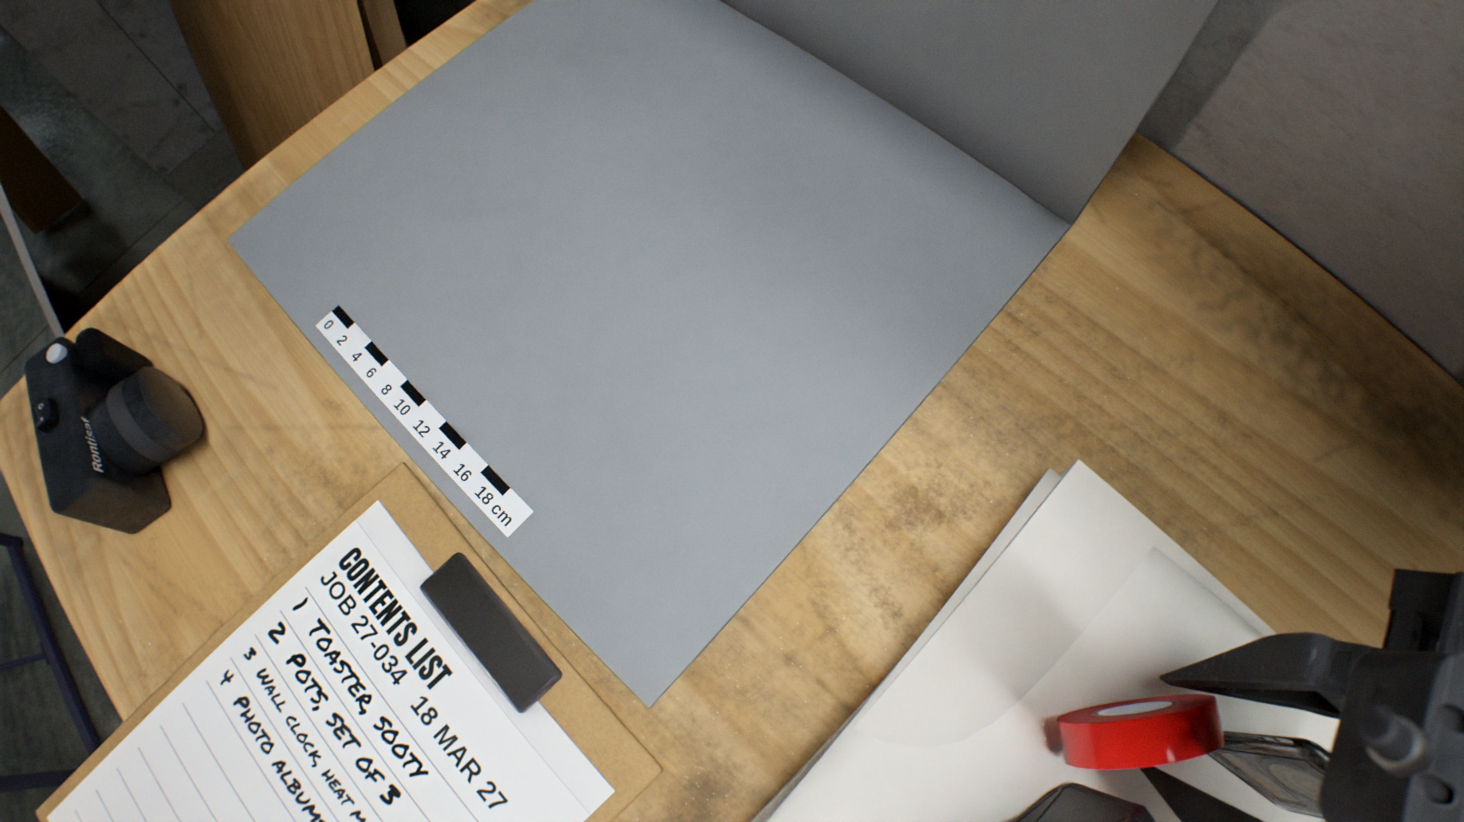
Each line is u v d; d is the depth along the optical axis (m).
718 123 0.476
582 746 0.342
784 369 0.410
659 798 0.336
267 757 0.337
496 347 0.418
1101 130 0.372
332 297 0.434
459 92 0.493
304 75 0.776
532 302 0.429
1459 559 0.364
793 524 0.378
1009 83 0.394
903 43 0.428
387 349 0.420
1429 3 0.284
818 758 0.326
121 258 1.491
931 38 0.409
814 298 0.426
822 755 0.326
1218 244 0.444
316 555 0.376
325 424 0.409
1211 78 0.412
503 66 0.501
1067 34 0.342
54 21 1.025
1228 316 0.425
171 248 0.460
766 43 0.503
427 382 0.411
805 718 0.349
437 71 0.502
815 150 0.466
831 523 0.384
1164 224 0.450
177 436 0.369
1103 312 0.427
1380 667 0.140
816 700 0.352
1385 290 0.415
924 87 0.444
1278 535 0.375
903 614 0.366
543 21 0.517
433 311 0.428
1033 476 0.391
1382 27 0.310
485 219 0.452
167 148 1.372
